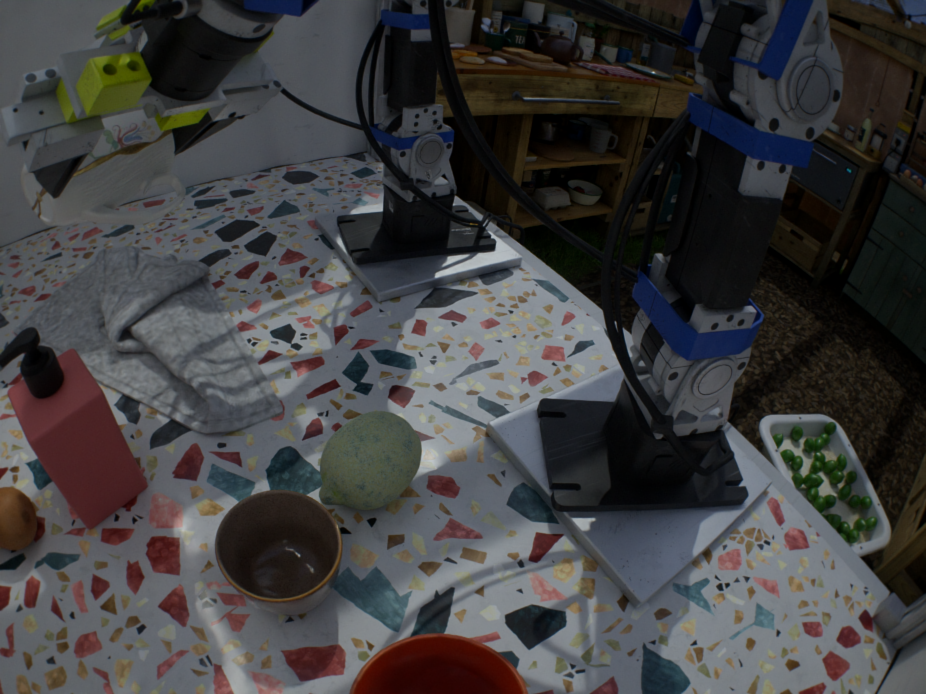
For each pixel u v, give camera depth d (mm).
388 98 631
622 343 359
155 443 459
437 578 398
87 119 197
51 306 586
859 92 2294
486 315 666
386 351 596
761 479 481
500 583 400
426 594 387
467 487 470
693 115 291
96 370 512
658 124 3081
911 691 229
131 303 547
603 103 1757
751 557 424
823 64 204
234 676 310
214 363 540
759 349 2072
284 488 446
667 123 3121
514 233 2098
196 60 202
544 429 499
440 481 472
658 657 350
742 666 337
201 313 595
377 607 373
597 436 498
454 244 742
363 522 431
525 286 725
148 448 453
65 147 192
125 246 677
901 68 1926
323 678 322
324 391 540
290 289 666
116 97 182
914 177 1901
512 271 751
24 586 311
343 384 550
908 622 309
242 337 582
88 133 197
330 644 344
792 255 2718
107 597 331
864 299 2405
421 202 692
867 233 2522
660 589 390
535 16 1993
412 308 661
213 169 898
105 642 301
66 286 622
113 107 188
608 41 2443
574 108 1783
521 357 612
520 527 442
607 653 354
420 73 569
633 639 364
